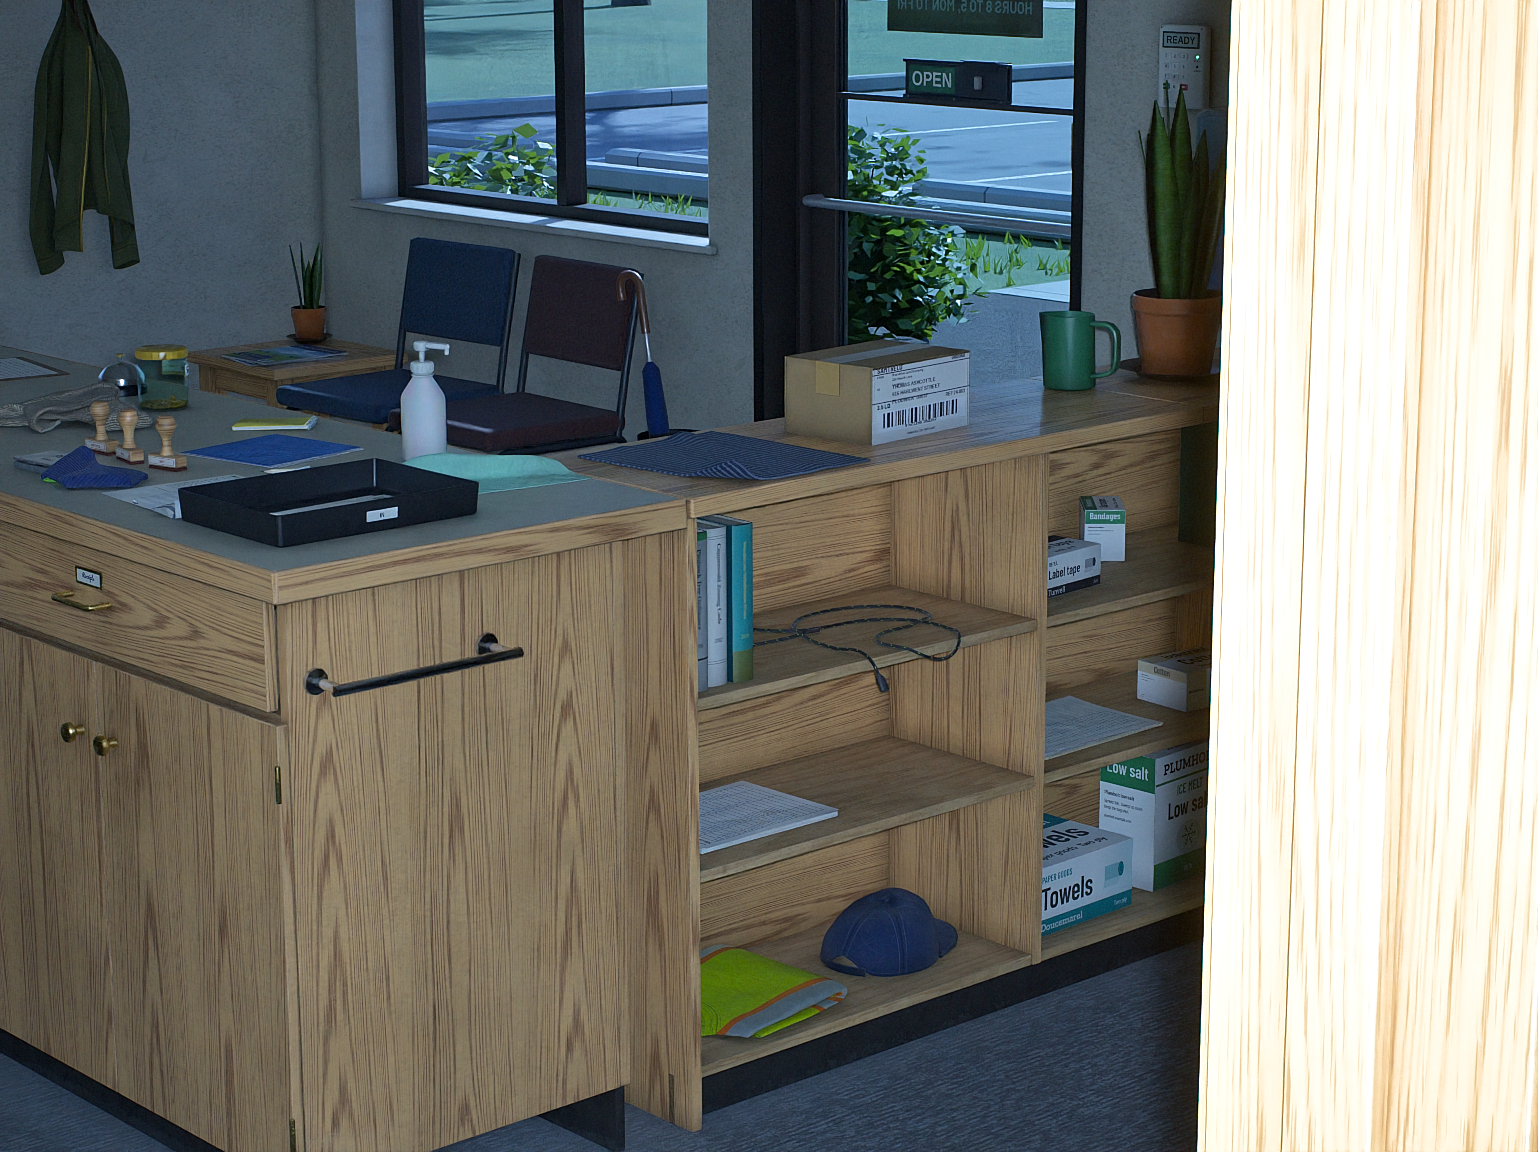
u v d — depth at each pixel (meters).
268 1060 4.090
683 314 7.706
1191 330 5.249
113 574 4.198
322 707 3.986
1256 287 0.924
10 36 8.087
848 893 5.173
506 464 4.469
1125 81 6.511
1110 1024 4.962
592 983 4.384
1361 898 0.916
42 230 8.187
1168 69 6.388
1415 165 0.864
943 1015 4.934
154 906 4.256
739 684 4.489
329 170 8.771
